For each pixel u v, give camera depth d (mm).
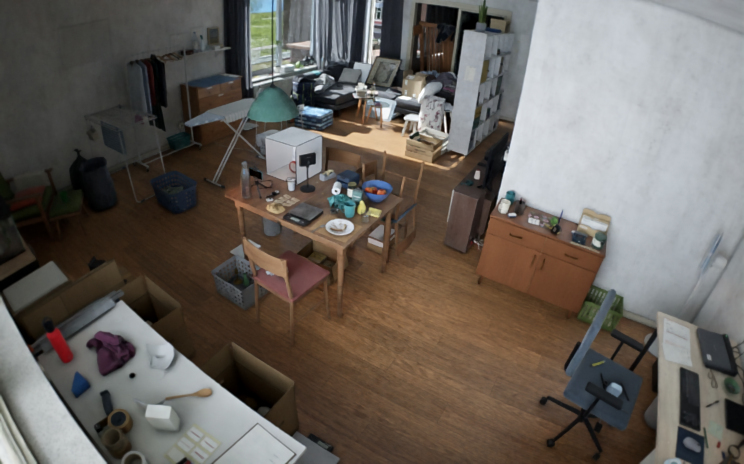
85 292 2249
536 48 2764
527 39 7219
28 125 3607
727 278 2485
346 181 3279
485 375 2705
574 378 2138
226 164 5305
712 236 2566
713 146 2321
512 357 2857
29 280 2074
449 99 6914
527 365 2792
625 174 2802
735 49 1951
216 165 5260
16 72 3243
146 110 4597
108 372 1564
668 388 1733
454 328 3091
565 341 3009
